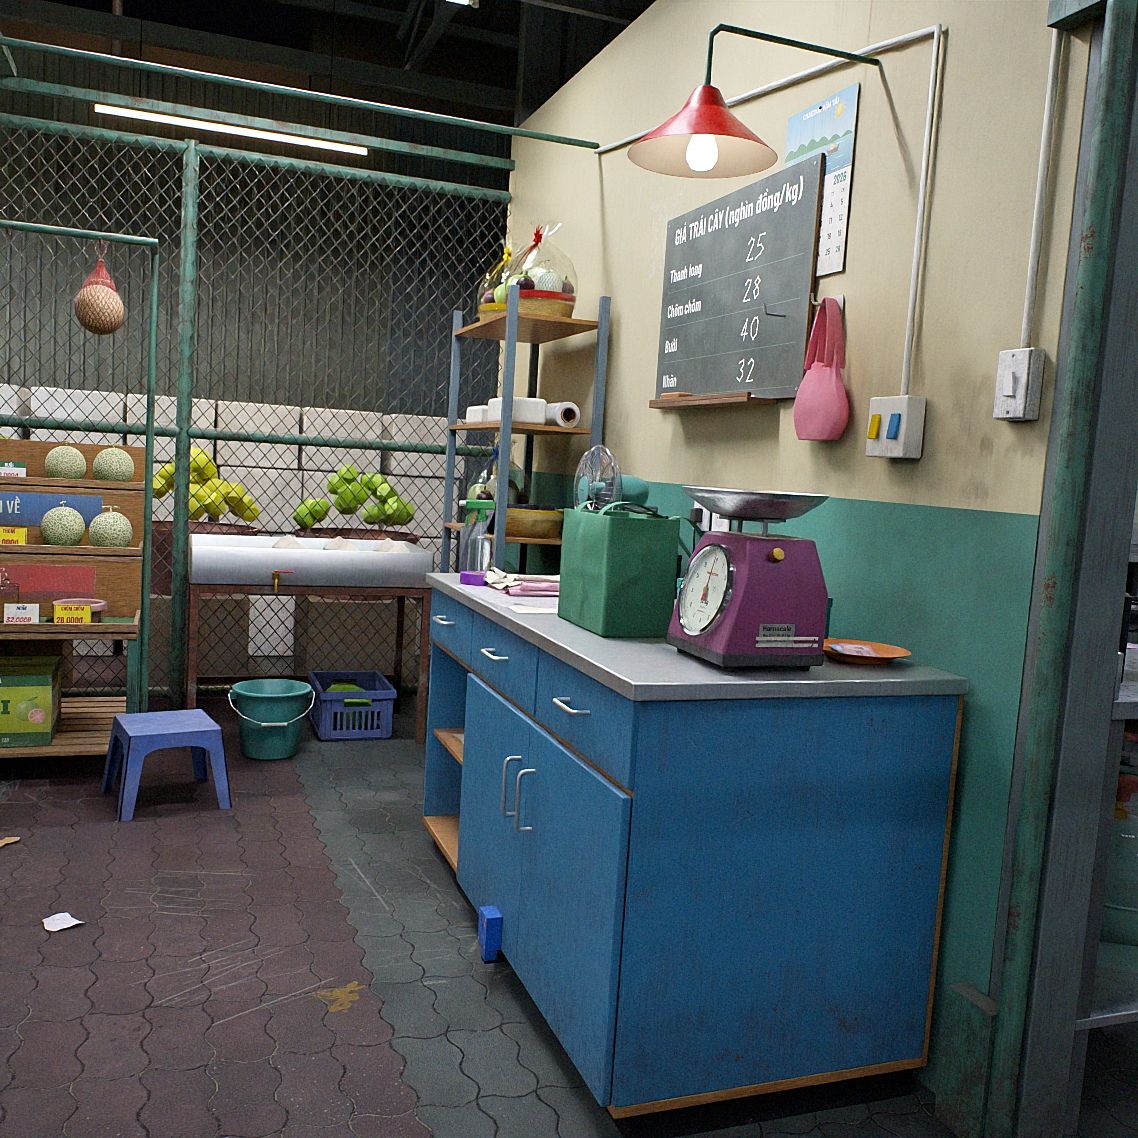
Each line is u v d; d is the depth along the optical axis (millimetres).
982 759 1883
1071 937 1772
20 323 6854
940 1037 1966
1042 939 1750
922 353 2064
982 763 1882
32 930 2397
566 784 1932
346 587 3982
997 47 1894
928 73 2069
